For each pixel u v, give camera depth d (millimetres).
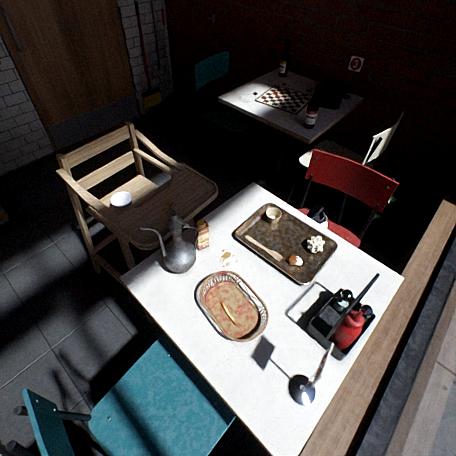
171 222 818
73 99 2520
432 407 1387
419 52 1611
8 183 2344
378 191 1299
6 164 2383
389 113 1880
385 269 1007
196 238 910
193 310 884
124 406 957
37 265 1840
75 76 2439
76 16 2229
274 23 2087
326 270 996
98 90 2643
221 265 996
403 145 1924
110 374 1437
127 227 1097
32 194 2268
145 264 989
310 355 807
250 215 1159
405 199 1760
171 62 3076
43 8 2057
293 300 917
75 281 1773
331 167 1384
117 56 2617
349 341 754
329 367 788
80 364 1462
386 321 1055
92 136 2833
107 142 1322
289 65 2177
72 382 1408
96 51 2463
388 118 1897
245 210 1176
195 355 797
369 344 997
